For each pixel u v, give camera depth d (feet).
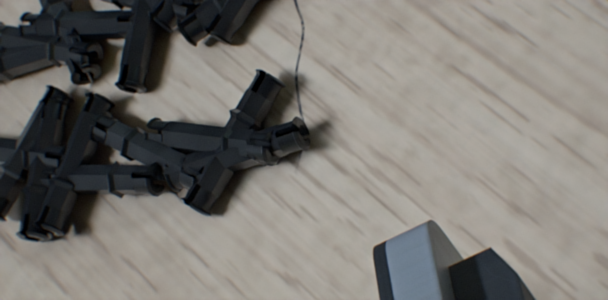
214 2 0.741
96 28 0.777
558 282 0.625
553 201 0.639
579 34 0.660
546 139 0.650
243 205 0.714
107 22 0.773
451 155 0.670
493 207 0.651
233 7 0.738
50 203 0.745
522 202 0.645
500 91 0.669
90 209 0.758
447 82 0.684
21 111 0.804
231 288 0.701
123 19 0.776
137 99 0.768
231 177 0.723
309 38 0.729
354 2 0.724
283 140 0.694
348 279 0.673
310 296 0.679
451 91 0.681
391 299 0.468
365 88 0.704
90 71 0.775
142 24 0.763
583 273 0.621
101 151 0.768
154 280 0.724
